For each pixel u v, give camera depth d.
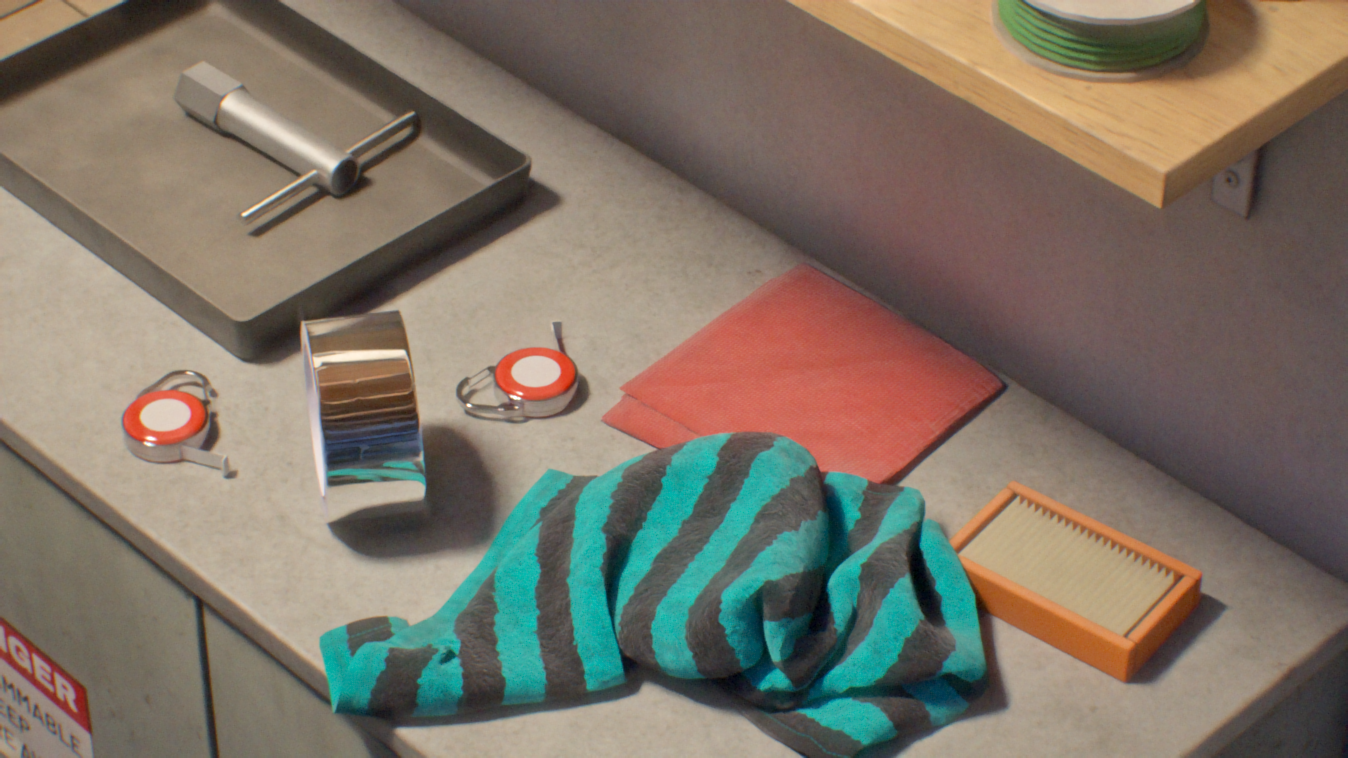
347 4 2.153
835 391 1.852
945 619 1.700
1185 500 1.794
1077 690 1.683
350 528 1.771
